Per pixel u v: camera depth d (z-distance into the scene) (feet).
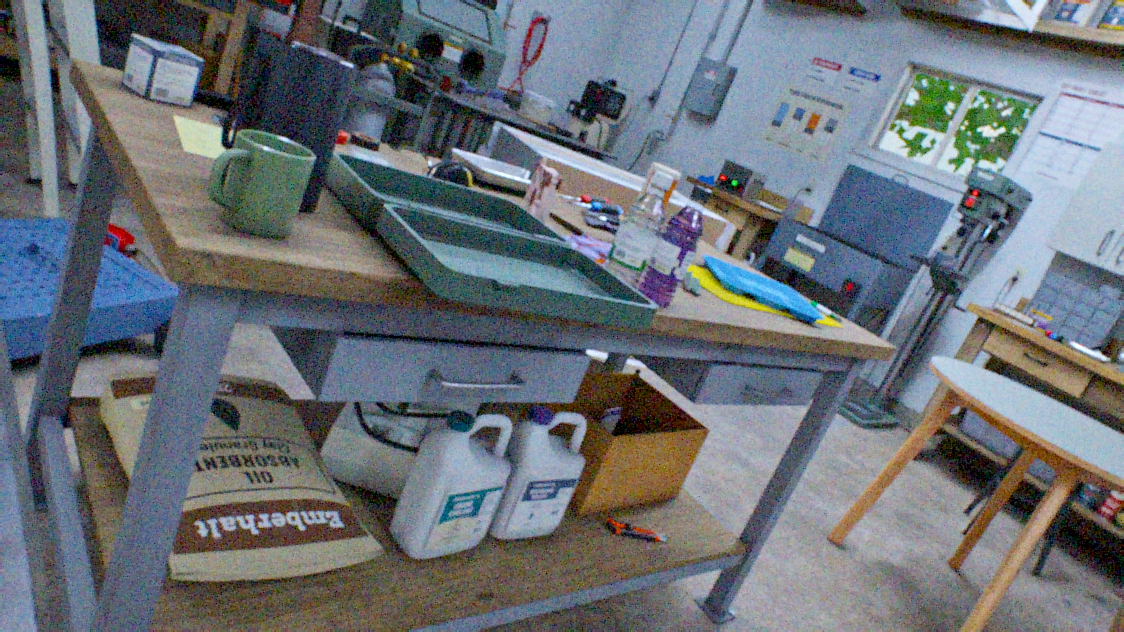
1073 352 11.426
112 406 4.328
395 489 4.979
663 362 4.912
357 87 10.224
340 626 3.858
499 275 3.170
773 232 17.238
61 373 4.483
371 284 2.746
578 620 5.793
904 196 15.731
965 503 12.195
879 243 16.060
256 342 7.869
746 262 18.089
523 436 4.910
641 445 5.850
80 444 4.331
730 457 10.058
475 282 2.670
